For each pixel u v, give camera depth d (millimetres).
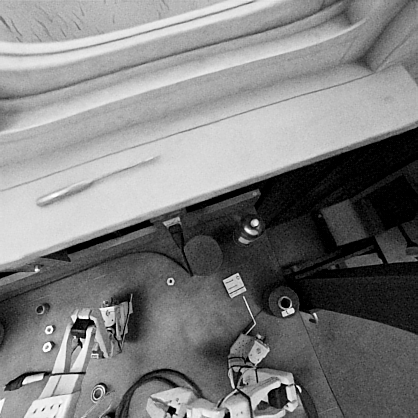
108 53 254
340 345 1461
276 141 304
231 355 608
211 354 647
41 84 261
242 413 354
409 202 1304
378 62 325
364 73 333
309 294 633
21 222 276
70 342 449
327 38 288
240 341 641
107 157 298
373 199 1576
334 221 1670
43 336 657
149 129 309
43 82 260
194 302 681
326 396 620
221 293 688
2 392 632
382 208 1551
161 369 636
